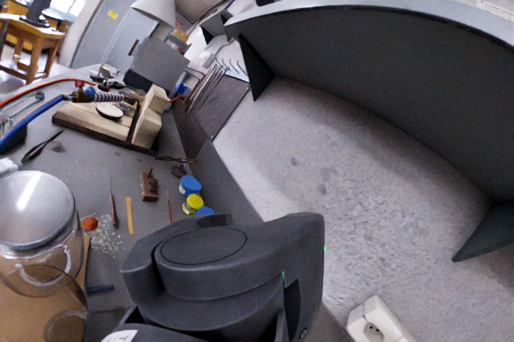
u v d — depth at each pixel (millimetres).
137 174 362
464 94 67
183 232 73
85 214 187
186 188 416
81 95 172
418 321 113
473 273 84
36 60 602
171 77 946
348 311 184
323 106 309
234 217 382
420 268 141
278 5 171
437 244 134
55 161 186
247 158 414
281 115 377
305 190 294
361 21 102
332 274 222
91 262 146
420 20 56
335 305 200
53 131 212
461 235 113
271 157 365
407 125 178
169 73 920
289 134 349
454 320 77
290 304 67
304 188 297
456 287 95
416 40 74
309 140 314
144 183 332
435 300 109
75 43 1458
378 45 113
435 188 154
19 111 135
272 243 55
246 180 397
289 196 313
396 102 163
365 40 120
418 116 145
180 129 791
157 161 472
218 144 519
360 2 85
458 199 126
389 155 210
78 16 1174
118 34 1927
